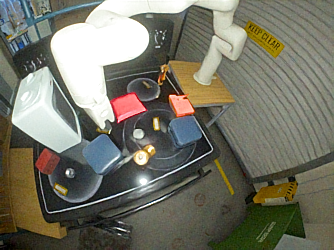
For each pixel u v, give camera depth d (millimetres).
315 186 481
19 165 690
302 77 510
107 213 906
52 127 227
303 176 639
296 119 665
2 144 622
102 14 127
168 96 544
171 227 954
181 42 1753
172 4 157
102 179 324
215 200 1167
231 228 999
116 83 525
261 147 1097
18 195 529
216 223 1025
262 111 1001
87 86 159
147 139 423
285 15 380
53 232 526
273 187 908
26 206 523
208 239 916
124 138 406
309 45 337
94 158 304
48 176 271
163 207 1051
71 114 337
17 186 570
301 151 647
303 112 588
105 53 133
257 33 710
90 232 551
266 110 948
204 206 1117
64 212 233
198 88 649
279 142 875
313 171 530
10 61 932
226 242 748
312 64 382
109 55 141
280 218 567
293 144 726
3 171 505
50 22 2103
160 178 365
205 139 471
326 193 341
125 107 451
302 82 532
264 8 495
